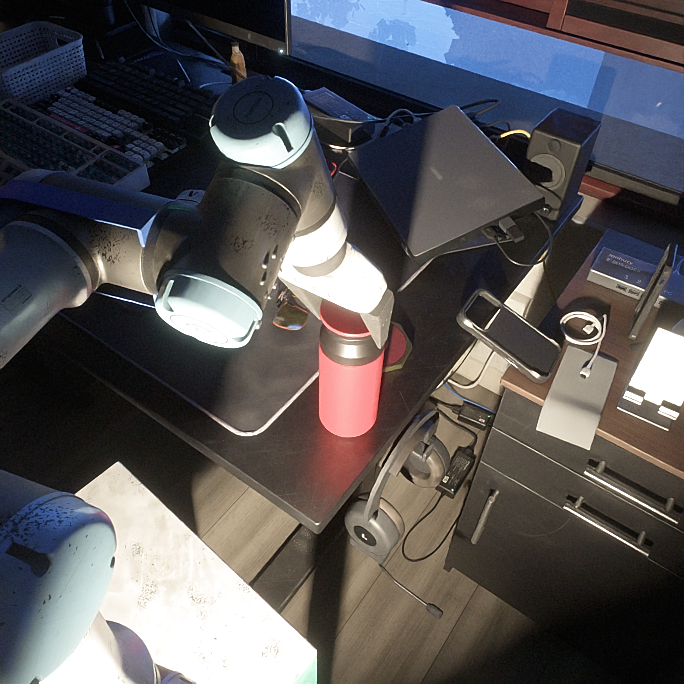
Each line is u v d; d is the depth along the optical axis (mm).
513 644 1317
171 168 1155
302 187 403
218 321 361
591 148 1041
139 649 400
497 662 1293
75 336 875
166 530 688
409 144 1121
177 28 1789
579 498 955
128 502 709
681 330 895
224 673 593
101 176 1068
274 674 593
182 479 1559
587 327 961
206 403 799
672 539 896
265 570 1368
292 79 1629
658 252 1101
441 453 956
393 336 879
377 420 792
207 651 605
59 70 1295
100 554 264
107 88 1292
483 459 1052
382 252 1013
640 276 1017
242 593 644
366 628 1331
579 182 1089
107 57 1478
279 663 600
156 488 1541
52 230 370
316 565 1395
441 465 955
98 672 329
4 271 350
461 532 1240
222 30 1129
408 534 1474
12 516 235
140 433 1648
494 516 1135
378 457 773
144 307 907
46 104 1247
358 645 1308
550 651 1310
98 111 1230
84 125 1194
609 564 1017
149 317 900
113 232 380
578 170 1035
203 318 360
